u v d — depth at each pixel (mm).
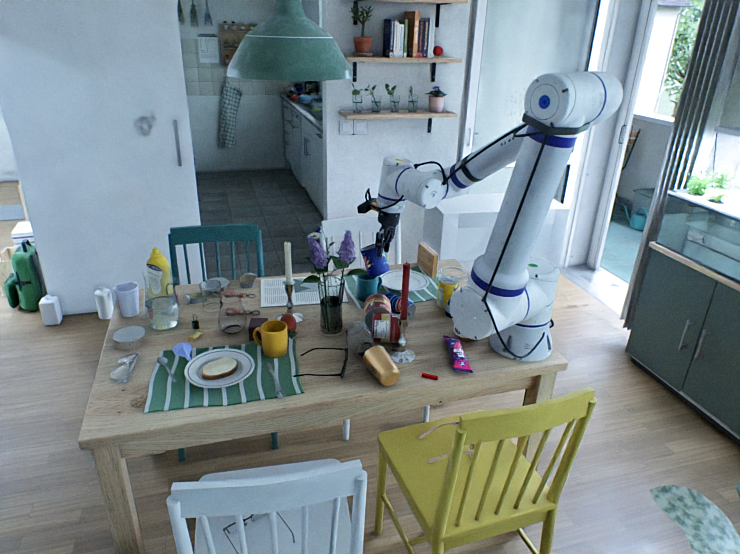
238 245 4505
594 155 3909
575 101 1175
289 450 2364
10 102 2831
